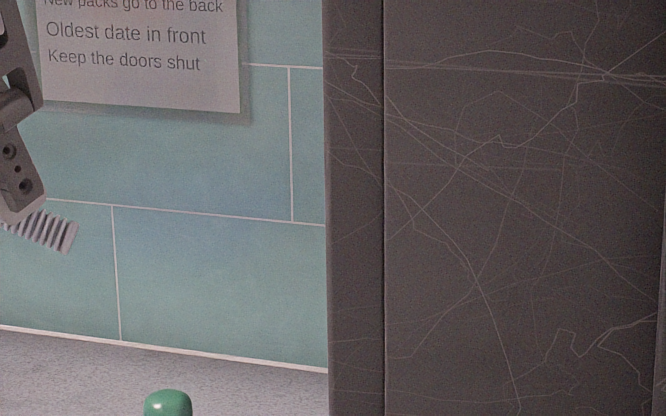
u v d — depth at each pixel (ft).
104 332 3.544
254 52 3.162
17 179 1.656
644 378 0.643
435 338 0.674
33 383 3.318
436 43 0.629
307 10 3.087
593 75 0.609
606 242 0.630
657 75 0.599
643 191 0.617
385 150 0.655
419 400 0.688
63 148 3.420
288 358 3.376
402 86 0.641
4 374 3.372
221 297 3.390
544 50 0.613
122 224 3.426
